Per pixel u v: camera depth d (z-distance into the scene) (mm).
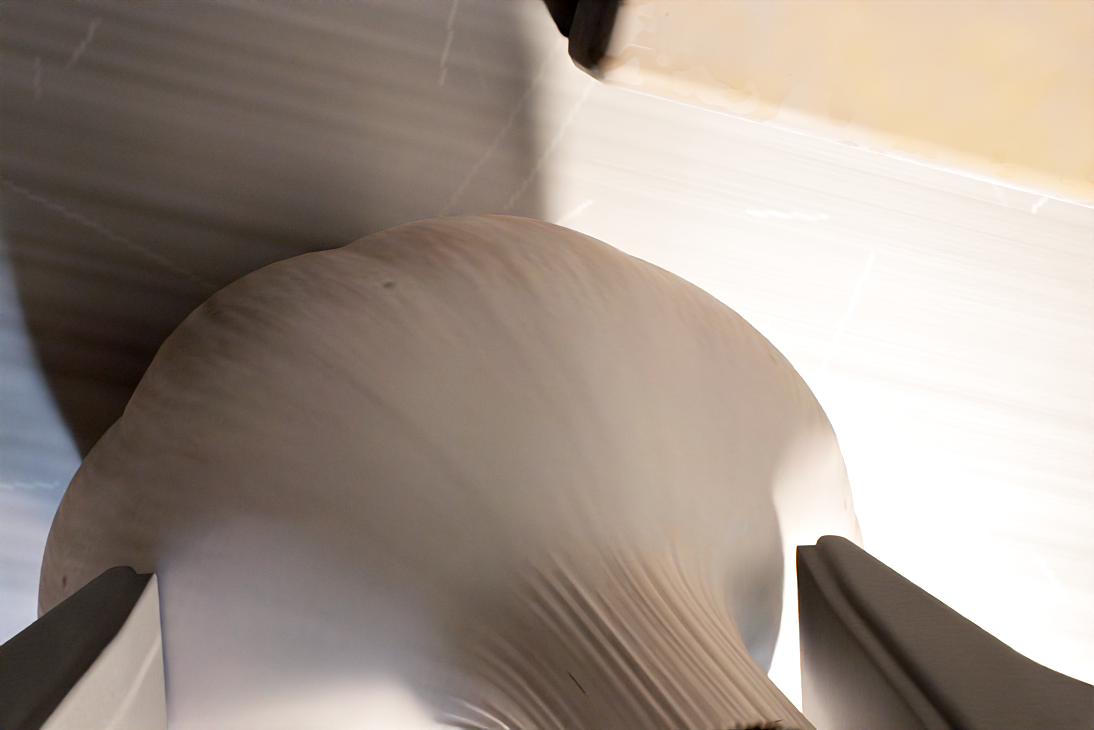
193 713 144
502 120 181
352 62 178
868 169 189
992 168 182
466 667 131
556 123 182
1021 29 180
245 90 176
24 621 183
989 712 106
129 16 173
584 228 185
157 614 143
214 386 145
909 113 179
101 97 174
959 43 179
